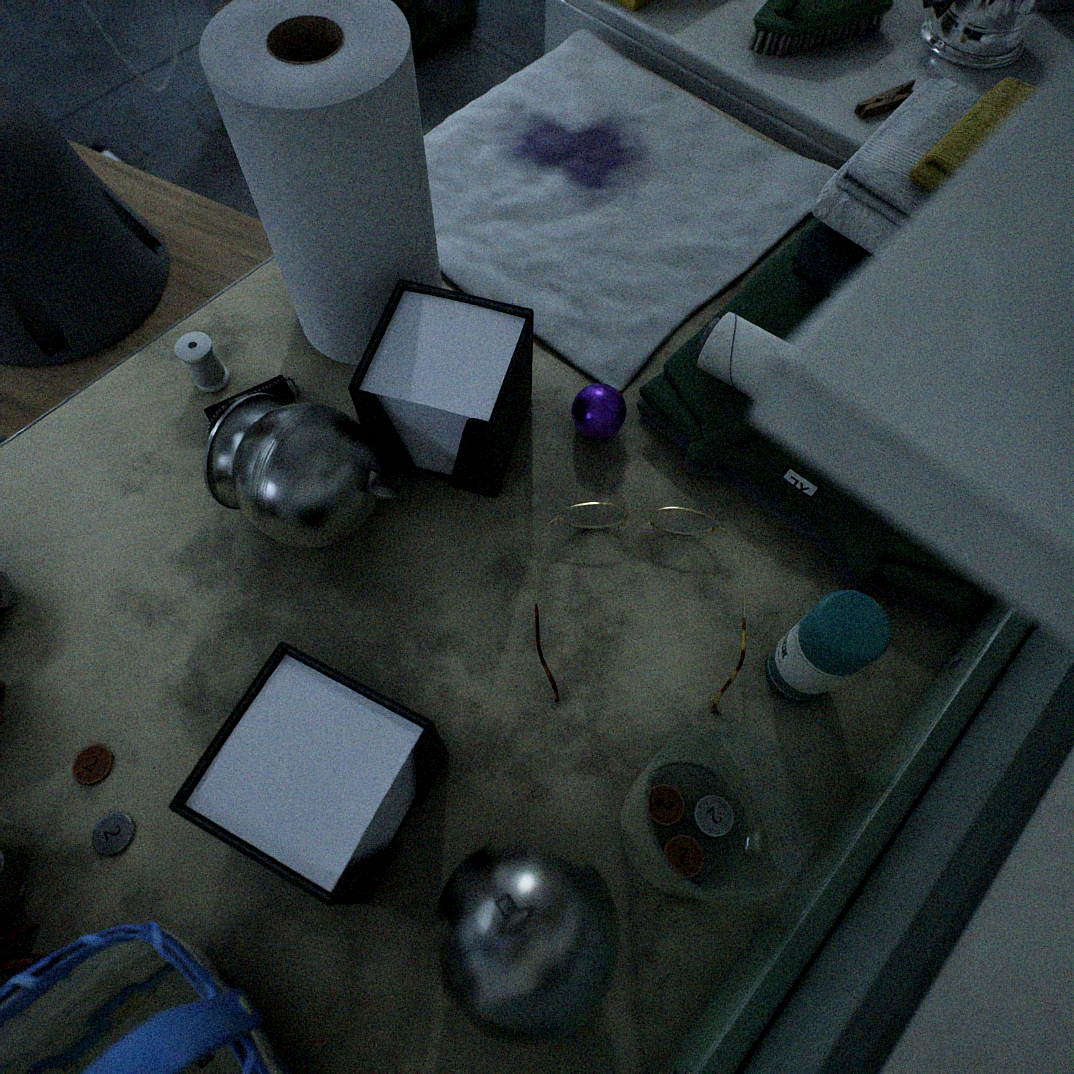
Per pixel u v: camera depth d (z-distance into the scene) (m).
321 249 0.518
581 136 0.751
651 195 0.718
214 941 0.452
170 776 0.492
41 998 0.354
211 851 0.473
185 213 0.918
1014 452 0.122
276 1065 0.394
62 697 0.513
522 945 0.362
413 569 0.555
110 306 0.811
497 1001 0.361
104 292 0.801
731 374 0.551
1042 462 0.121
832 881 0.414
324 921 0.457
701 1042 0.399
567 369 0.633
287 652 0.438
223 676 0.520
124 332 0.833
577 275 0.672
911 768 0.440
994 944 0.272
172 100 2.127
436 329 0.526
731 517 0.576
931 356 0.130
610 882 0.468
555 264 0.677
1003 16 0.745
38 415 0.793
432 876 0.468
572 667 0.525
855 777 0.496
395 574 0.553
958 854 0.327
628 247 0.688
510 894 0.375
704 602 0.546
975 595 0.551
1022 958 0.253
